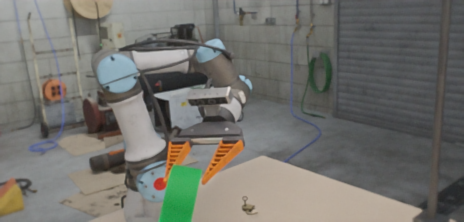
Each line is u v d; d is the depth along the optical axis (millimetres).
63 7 5376
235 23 6177
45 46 5317
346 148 3909
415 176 3237
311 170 3453
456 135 3860
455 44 3716
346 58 4665
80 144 4434
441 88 863
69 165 3858
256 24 5821
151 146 861
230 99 797
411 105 4148
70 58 5533
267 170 1285
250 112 5359
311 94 5266
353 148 3899
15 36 5086
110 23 5166
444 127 3928
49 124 5131
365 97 4554
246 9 5925
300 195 1110
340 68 4750
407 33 4049
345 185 1154
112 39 5214
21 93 5230
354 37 4530
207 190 1170
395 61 4203
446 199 2861
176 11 6407
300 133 4416
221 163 721
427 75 3972
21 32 5120
